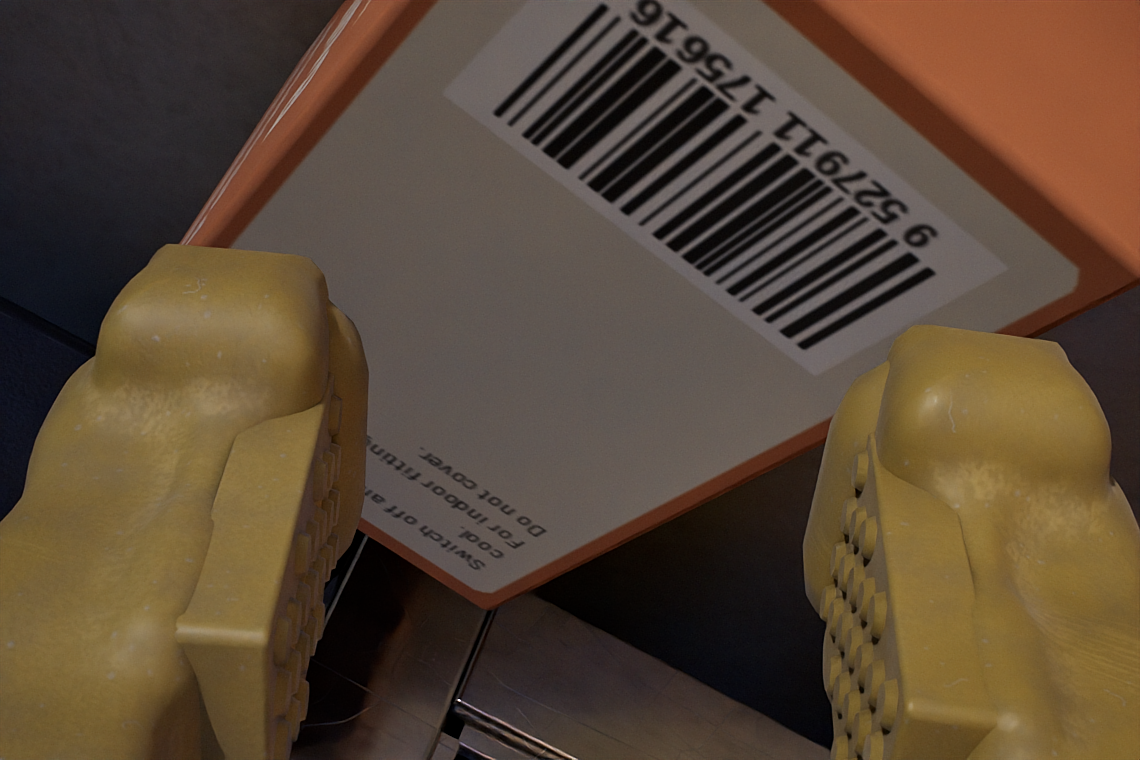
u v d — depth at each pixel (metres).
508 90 0.135
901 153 0.126
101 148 0.269
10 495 0.244
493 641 0.263
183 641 0.086
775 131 0.129
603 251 0.148
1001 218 0.128
